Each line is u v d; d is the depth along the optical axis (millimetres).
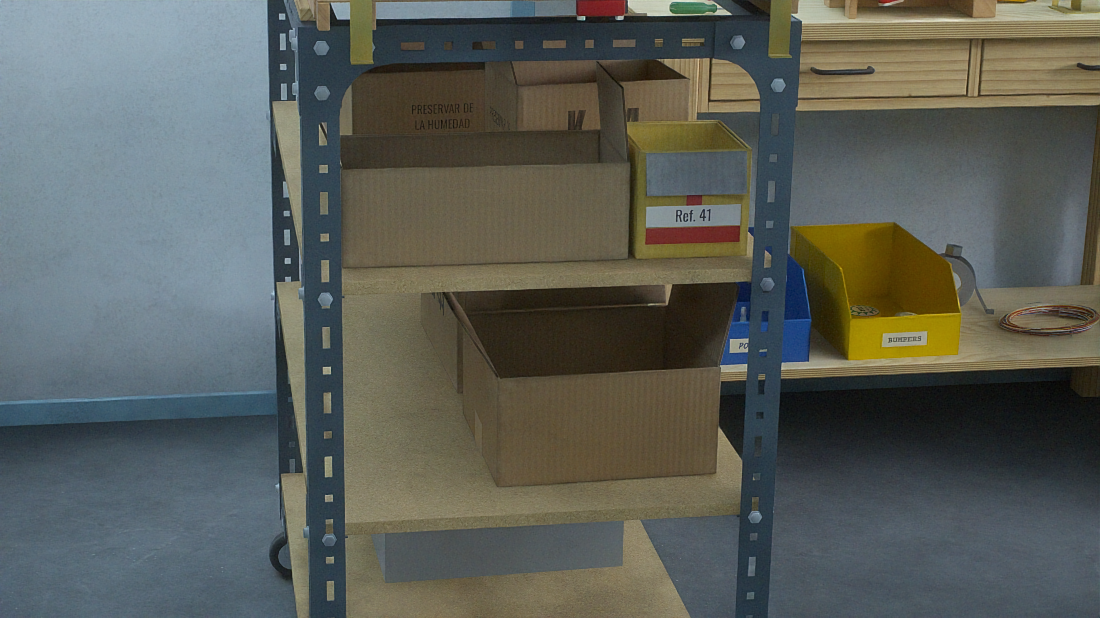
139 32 3745
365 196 2271
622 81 2503
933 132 4069
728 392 4146
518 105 2474
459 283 2271
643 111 2520
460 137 2435
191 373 3959
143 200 3841
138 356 3931
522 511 2375
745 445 2387
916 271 3840
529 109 2479
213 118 3816
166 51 3764
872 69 3353
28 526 3475
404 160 2430
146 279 3888
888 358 3645
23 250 3831
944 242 4145
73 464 3737
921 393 4176
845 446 3892
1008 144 4104
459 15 3836
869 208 4095
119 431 3896
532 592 2904
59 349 3900
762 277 2326
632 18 2237
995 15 3382
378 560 2995
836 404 4107
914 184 4096
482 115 2722
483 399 2498
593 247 2334
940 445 3906
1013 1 3525
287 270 3202
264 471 3723
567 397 2421
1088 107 4109
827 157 4047
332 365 2271
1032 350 3701
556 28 2200
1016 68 3424
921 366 3622
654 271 2307
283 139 2879
